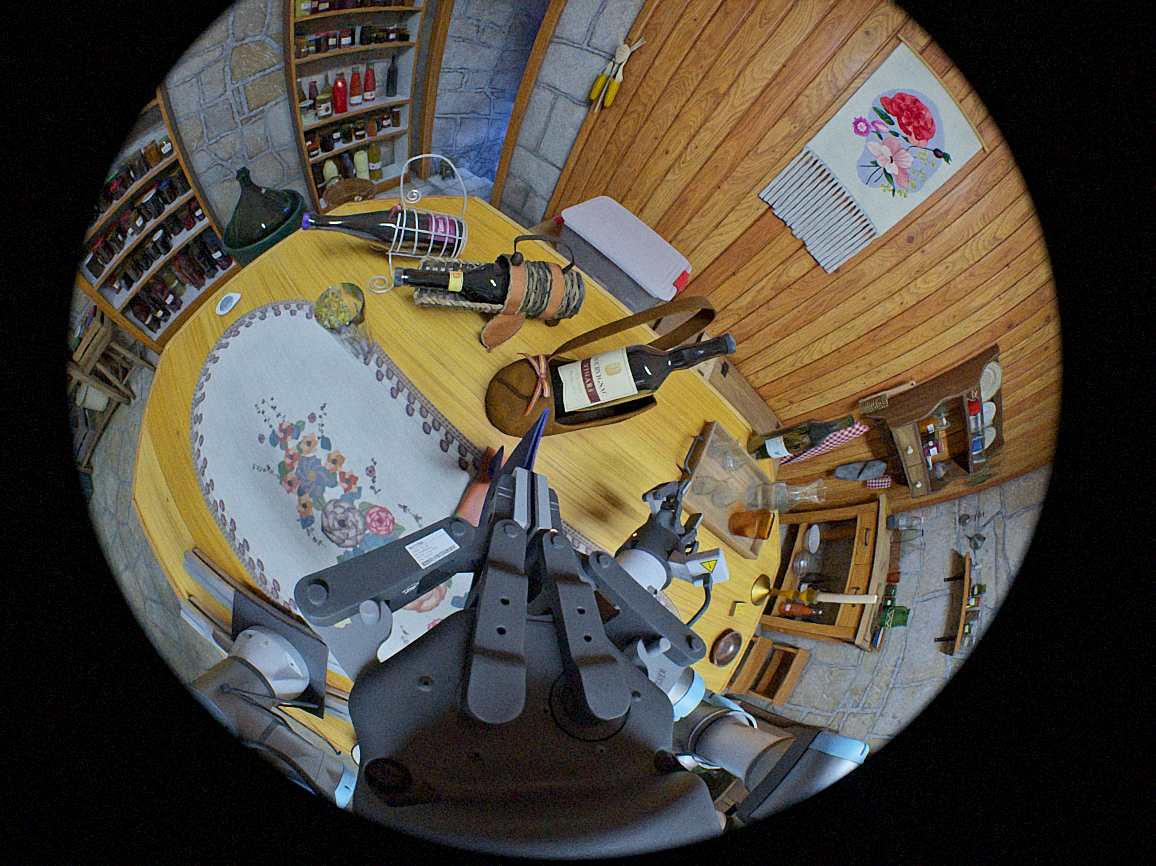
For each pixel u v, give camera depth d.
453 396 0.453
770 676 0.750
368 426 0.379
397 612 0.274
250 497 0.243
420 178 1.687
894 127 0.235
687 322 0.424
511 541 0.082
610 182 1.034
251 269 0.367
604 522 0.451
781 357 1.058
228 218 0.722
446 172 1.711
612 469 0.499
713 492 0.544
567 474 0.467
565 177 1.123
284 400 0.330
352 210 0.523
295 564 0.238
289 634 0.155
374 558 0.052
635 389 0.375
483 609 0.051
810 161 0.517
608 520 0.455
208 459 0.219
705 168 0.774
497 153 2.062
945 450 0.531
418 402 0.426
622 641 0.069
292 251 0.425
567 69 0.737
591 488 0.470
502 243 0.634
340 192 1.209
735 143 0.645
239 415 0.279
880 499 0.872
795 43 0.262
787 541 1.506
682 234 1.016
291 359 0.358
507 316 0.451
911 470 0.618
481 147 1.864
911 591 0.442
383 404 0.402
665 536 0.266
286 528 0.256
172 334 0.576
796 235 0.719
